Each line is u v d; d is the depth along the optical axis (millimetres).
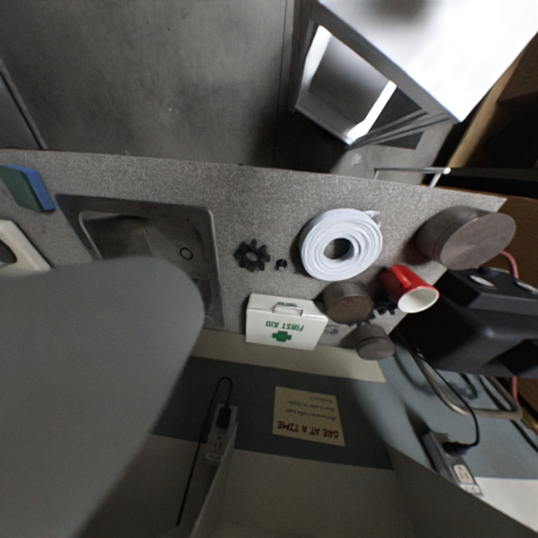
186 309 65
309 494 323
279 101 865
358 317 414
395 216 322
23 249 441
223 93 868
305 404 457
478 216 248
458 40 266
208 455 331
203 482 326
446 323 433
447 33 263
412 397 490
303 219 345
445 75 293
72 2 711
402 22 264
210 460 325
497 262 585
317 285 447
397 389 508
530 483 340
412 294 367
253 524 288
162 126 980
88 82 885
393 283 350
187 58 801
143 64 826
